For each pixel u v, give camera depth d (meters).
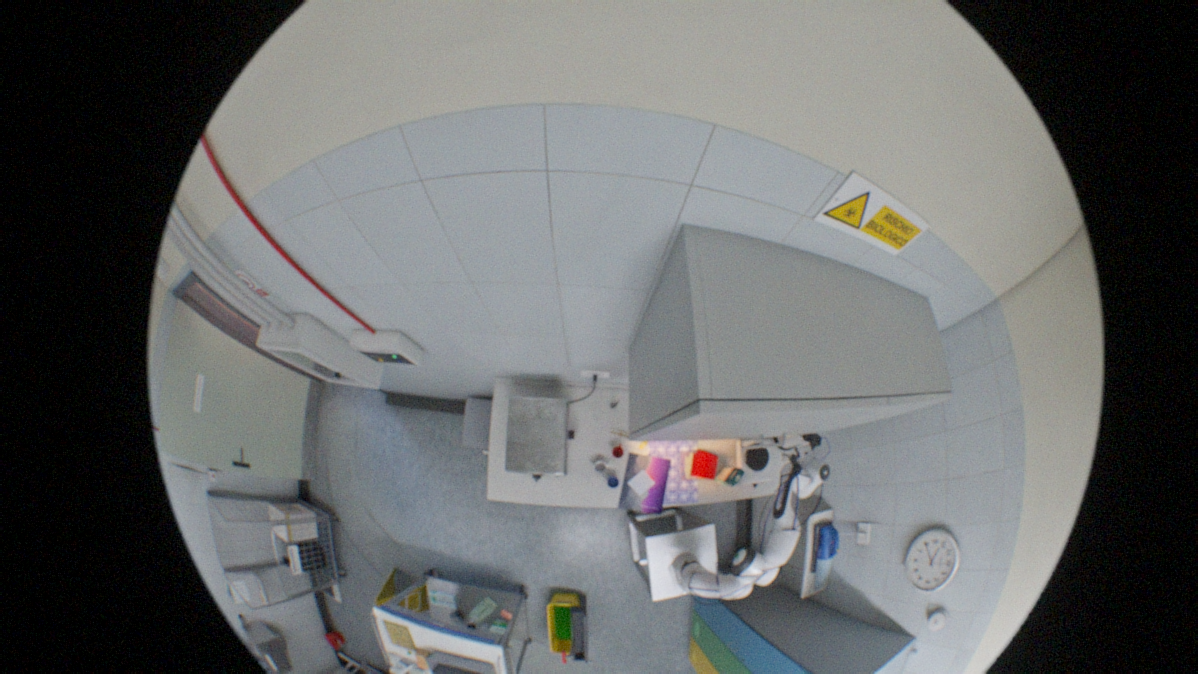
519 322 0.808
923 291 0.528
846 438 1.290
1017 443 0.295
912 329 0.482
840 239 0.433
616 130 0.291
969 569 0.311
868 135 0.224
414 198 0.352
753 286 0.427
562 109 0.258
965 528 0.431
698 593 0.981
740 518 2.184
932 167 0.214
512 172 0.343
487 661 0.863
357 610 1.259
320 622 0.884
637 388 0.800
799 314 0.425
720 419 0.408
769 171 0.329
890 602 0.635
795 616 1.036
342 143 0.206
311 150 0.182
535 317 0.780
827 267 0.477
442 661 0.735
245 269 0.319
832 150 0.269
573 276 0.601
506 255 0.524
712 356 0.378
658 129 0.288
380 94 0.168
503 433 1.344
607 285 0.635
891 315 0.477
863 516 1.037
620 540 2.026
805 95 0.206
